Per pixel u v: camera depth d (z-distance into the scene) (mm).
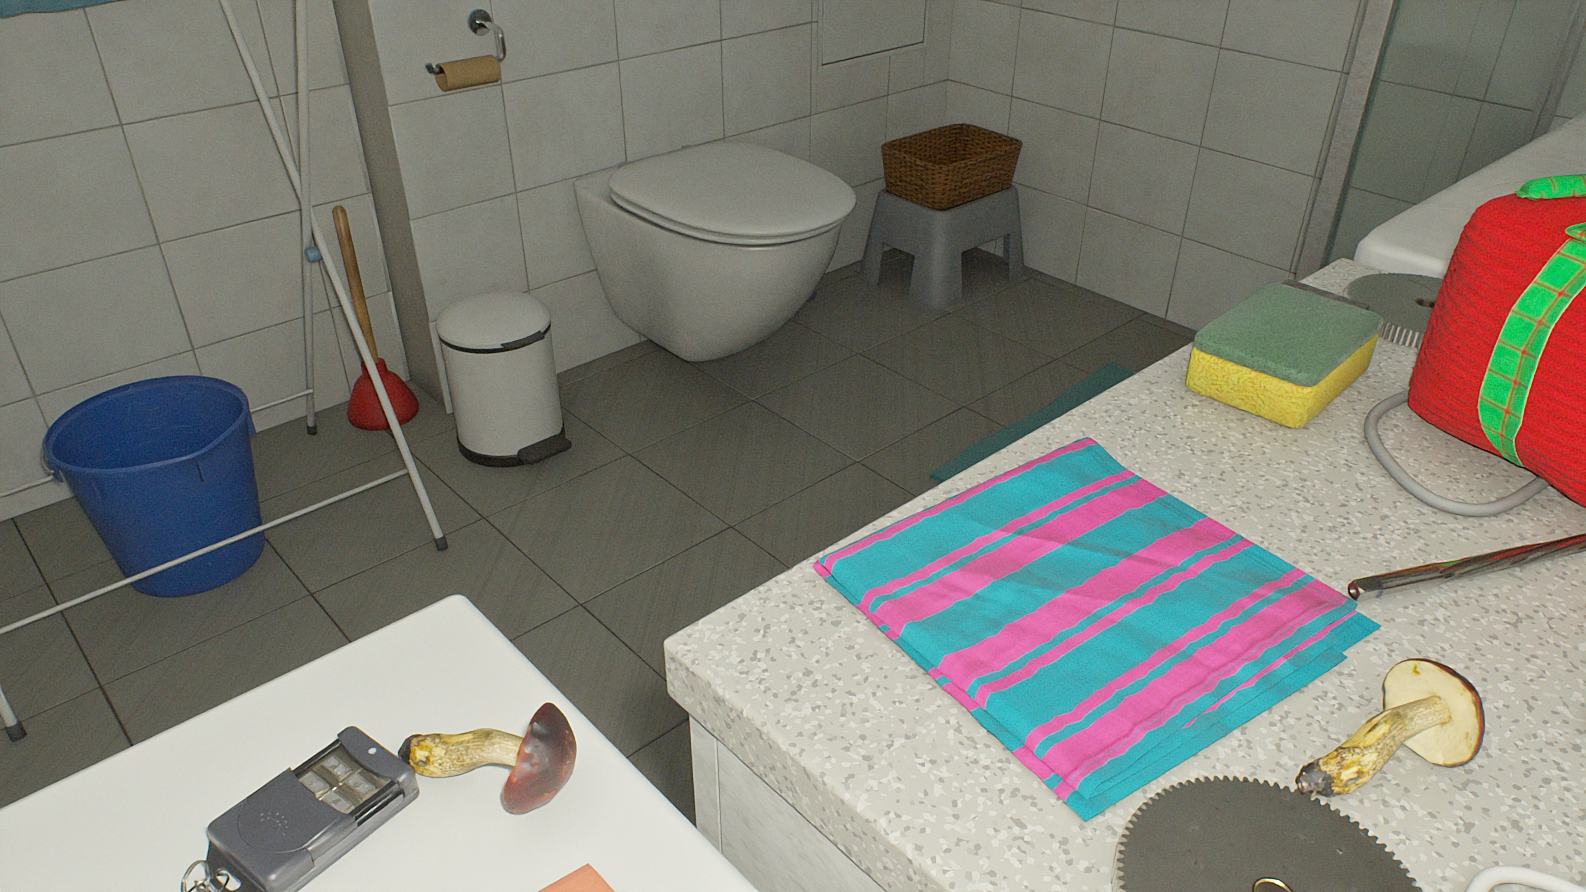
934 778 375
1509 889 340
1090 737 384
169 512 1661
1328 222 1425
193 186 1913
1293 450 546
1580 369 467
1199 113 2356
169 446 1856
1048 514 493
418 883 351
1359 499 511
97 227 1840
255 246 2023
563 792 382
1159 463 536
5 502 1915
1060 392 2315
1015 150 2633
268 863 342
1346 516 500
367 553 1858
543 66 2061
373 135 2019
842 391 2315
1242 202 2356
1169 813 351
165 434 1846
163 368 2001
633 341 2476
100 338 1911
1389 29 1303
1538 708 403
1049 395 2304
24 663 1636
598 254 2202
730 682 412
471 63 1873
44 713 1554
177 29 1802
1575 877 344
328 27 1955
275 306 2091
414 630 449
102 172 1813
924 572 458
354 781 372
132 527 1662
